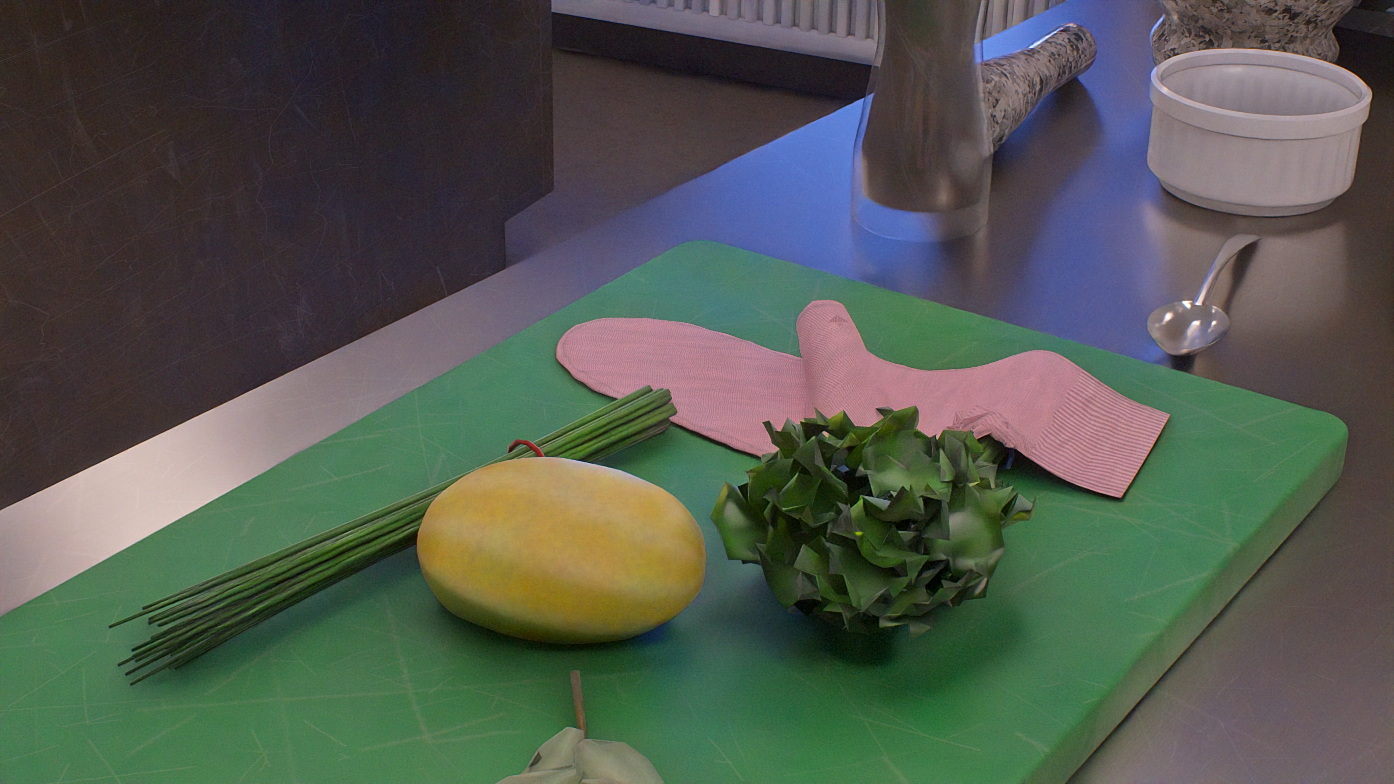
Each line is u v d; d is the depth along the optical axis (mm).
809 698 574
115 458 721
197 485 706
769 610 612
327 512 656
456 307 829
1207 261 878
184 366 2388
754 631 602
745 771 546
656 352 751
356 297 2664
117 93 2195
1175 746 588
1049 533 651
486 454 689
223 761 547
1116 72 1085
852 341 698
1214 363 796
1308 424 715
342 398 762
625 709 569
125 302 2275
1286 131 895
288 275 2527
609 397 725
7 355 2132
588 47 3949
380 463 683
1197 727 596
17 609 607
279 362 2547
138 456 723
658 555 575
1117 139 1001
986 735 561
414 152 2712
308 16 2455
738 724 563
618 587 571
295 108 2470
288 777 541
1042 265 872
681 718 565
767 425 620
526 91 2928
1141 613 613
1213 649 630
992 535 585
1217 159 910
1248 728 596
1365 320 831
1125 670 589
